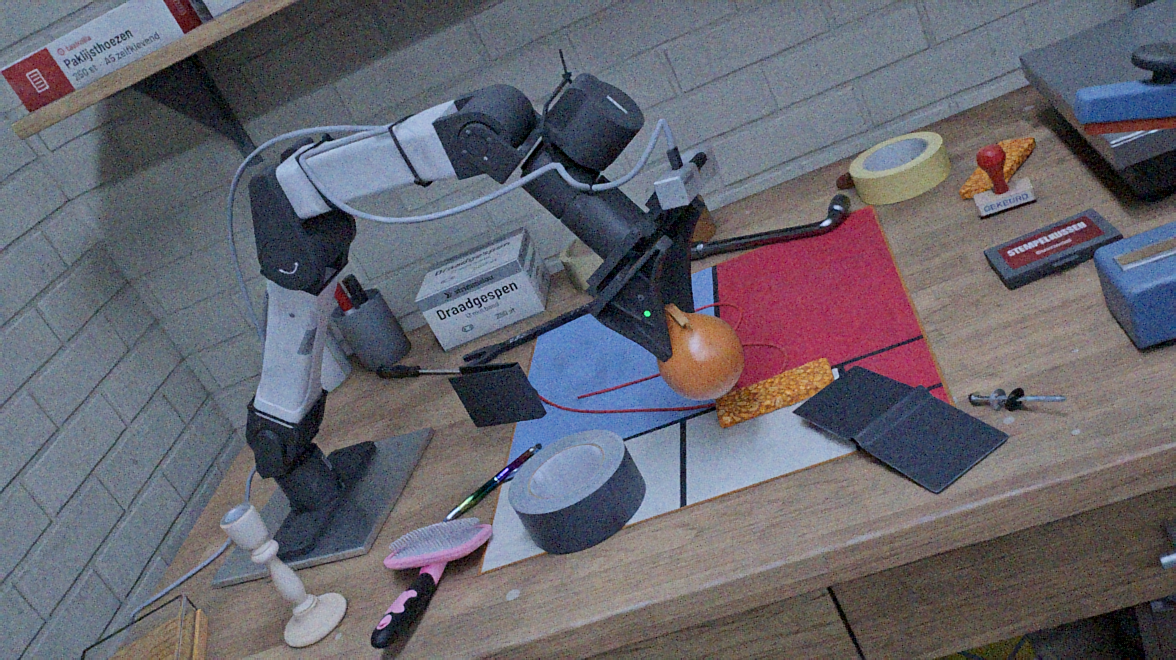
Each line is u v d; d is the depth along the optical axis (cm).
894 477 92.0
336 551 121.1
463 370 132.4
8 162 158.4
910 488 89.9
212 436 179.2
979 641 98.4
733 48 149.2
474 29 150.6
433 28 150.9
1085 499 84.2
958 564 94.5
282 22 152.0
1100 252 95.0
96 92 131.4
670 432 113.4
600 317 97.9
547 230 163.9
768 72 150.4
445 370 151.8
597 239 97.5
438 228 165.1
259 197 104.4
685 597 91.7
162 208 166.9
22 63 132.7
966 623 97.5
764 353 118.5
